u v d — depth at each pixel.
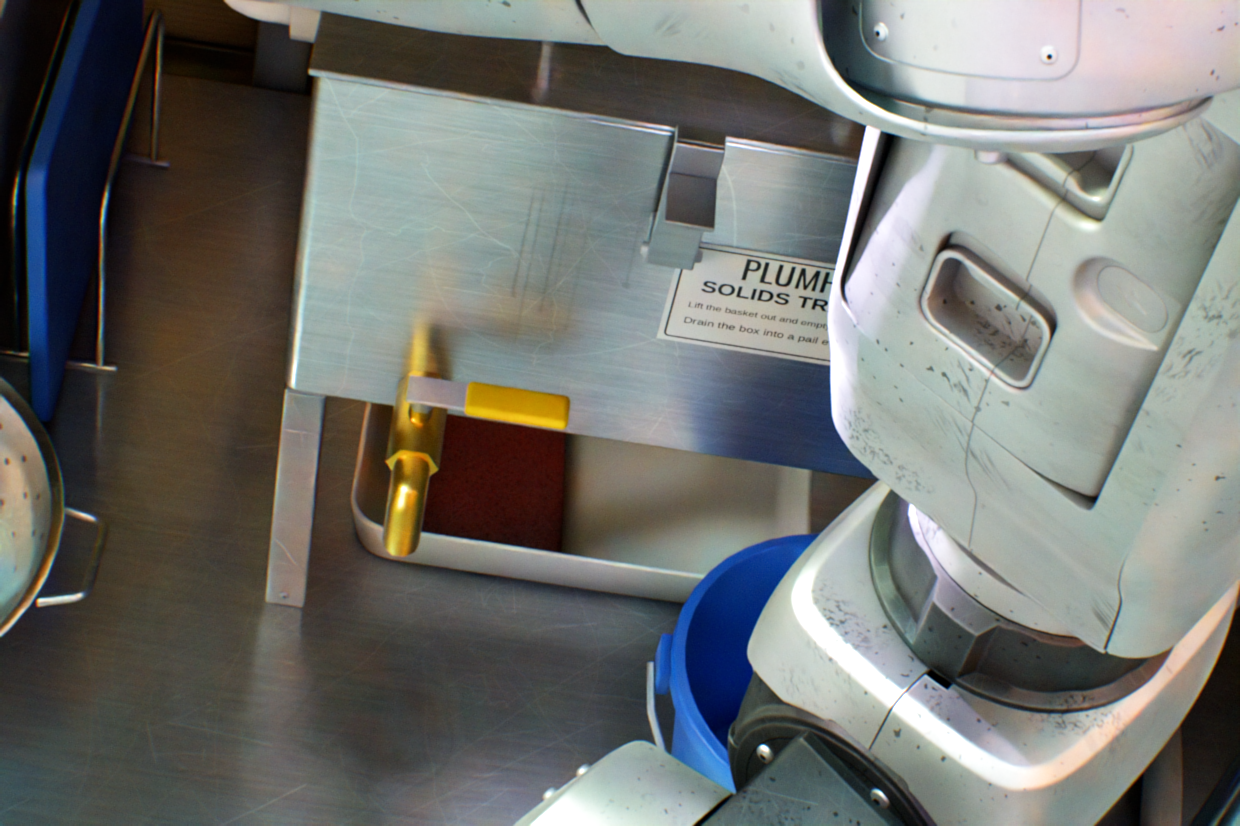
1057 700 0.724
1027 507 0.593
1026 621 0.703
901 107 0.426
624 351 1.235
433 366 1.249
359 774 1.355
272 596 1.406
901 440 0.638
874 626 0.733
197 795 1.327
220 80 1.716
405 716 1.384
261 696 1.373
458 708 1.394
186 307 1.534
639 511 1.499
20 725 1.331
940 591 0.711
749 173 1.140
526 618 1.440
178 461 1.461
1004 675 0.721
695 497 1.513
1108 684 0.730
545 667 1.422
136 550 1.417
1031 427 0.571
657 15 0.431
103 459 1.452
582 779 0.755
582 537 1.479
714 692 1.382
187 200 1.589
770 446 1.285
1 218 1.464
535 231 1.173
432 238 1.180
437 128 1.126
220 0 1.662
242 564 1.425
